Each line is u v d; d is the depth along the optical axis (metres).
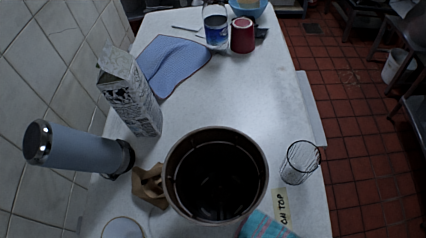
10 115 0.401
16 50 0.414
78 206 0.622
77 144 0.351
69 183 0.597
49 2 0.512
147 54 0.746
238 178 0.471
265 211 0.426
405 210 1.026
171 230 0.422
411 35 1.162
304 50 1.907
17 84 0.424
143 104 0.448
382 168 1.213
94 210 0.456
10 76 0.401
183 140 0.364
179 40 0.771
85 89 0.721
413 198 1.053
